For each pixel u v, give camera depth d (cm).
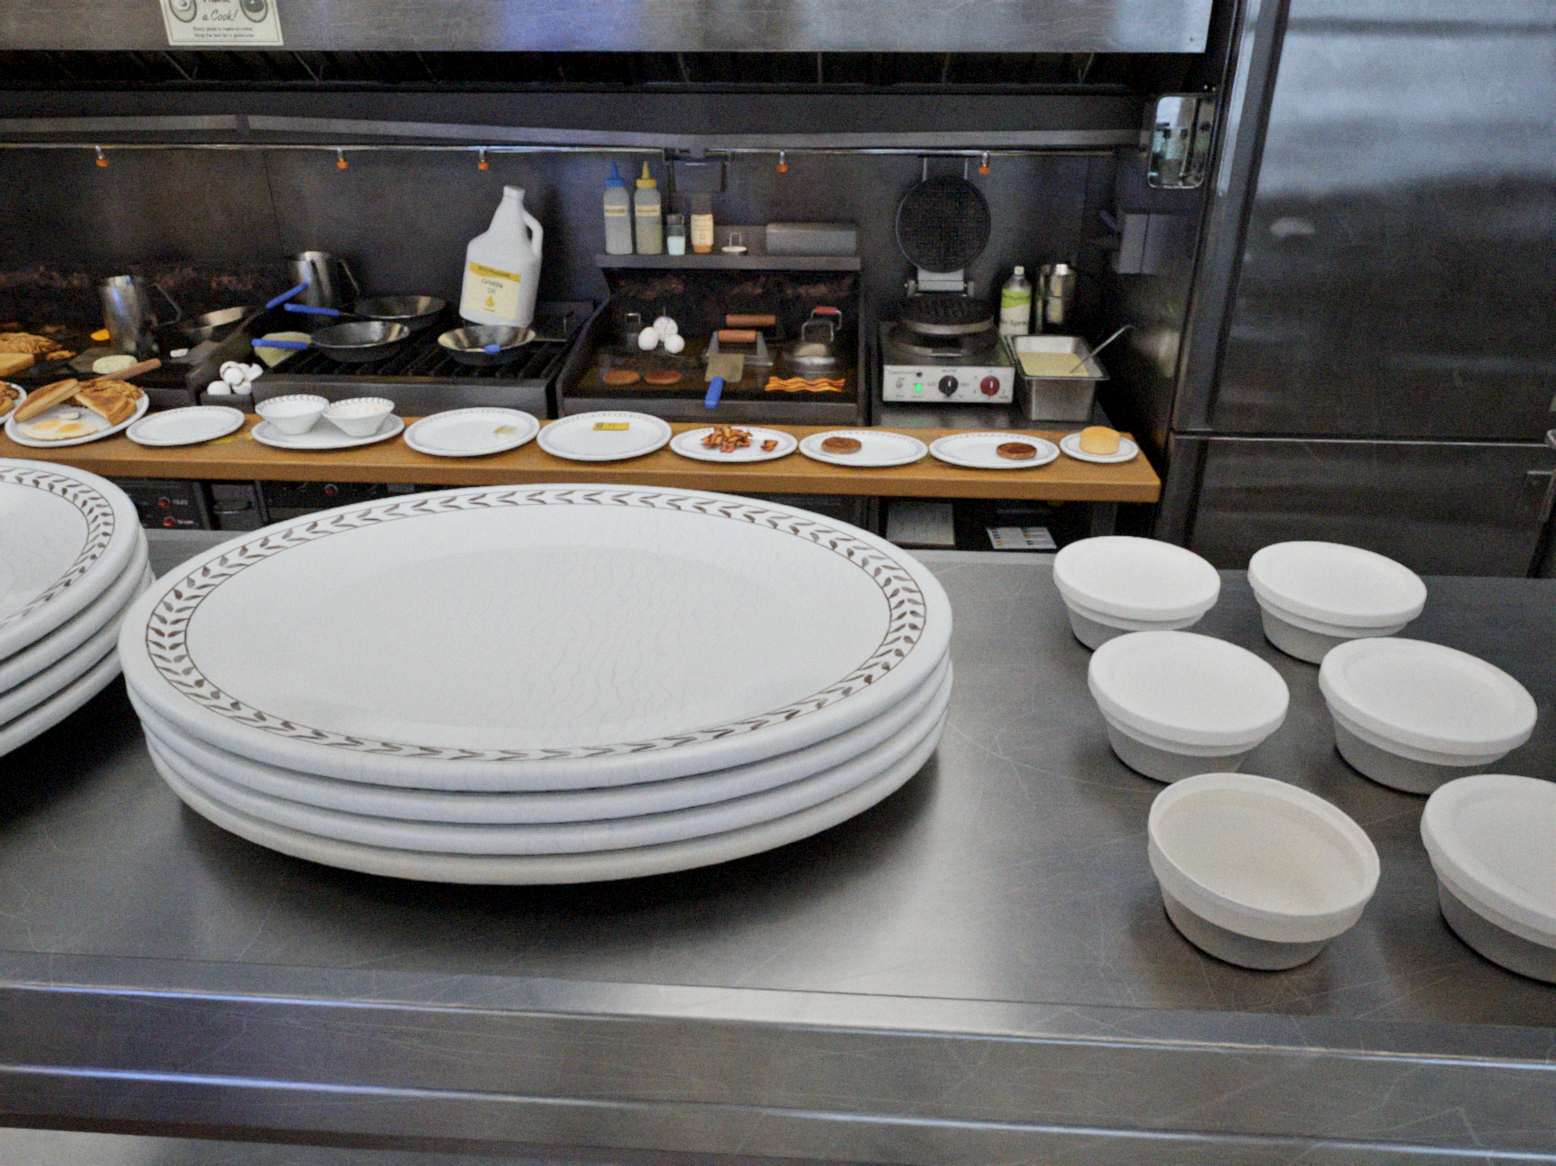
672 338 257.3
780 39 189.7
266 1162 84.3
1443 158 183.2
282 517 240.7
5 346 258.3
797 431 225.9
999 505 258.6
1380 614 44.5
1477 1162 27.5
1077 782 40.1
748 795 34.0
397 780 31.6
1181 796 35.2
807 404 227.8
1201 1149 27.9
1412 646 42.2
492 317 259.0
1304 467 208.3
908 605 40.2
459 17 191.4
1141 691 40.0
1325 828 34.3
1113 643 42.4
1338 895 33.4
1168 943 33.3
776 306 271.3
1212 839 36.0
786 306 271.1
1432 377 199.3
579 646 39.7
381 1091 29.0
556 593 43.2
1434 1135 27.2
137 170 274.2
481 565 45.3
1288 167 185.3
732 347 264.5
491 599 42.8
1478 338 195.8
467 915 34.3
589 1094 28.5
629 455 208.6
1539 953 31.1
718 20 189.0
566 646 39.7
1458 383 199.4
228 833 37.7
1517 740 37.3
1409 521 211.7
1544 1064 26.0
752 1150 29.0
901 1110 28.0
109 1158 84.6
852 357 250.6
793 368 248.3
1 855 36.7
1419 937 33.5
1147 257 228.3
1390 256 190.5
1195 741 37.6
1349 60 177.6
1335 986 31.8
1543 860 32.2
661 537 47.0
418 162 269.1
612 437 219.7
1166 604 45.1
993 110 217.7
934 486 205.0
